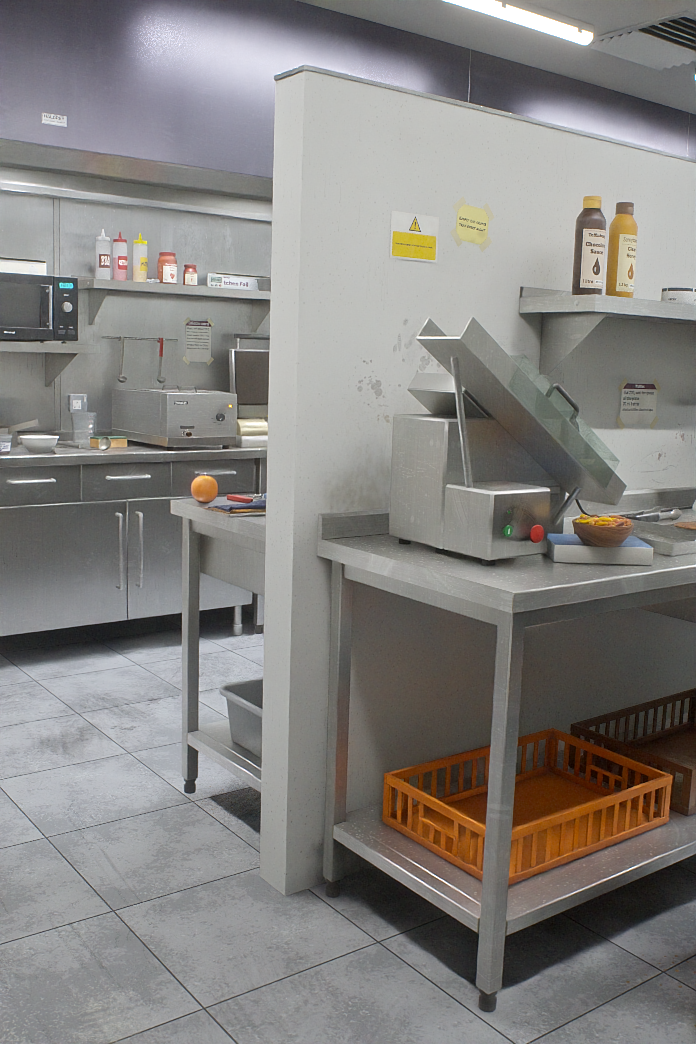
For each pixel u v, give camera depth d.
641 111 5.337
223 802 3.060
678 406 3.186
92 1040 1.959
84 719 3.719
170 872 2.628
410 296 2.496
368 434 2.480
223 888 2.557
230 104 3.942
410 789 2.404
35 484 4.200
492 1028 2.037
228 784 3.192
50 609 4.316
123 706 3.872
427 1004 2.111
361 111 2.335
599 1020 2.070
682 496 3.213
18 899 2.466
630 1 3.921
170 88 3.788
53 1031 1.980
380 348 2.464
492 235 2.625
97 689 4.059
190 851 2.746
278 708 2.496
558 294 2.779
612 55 4.617
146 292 5.101
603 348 2.939
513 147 2.625
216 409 4.654
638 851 2.391
